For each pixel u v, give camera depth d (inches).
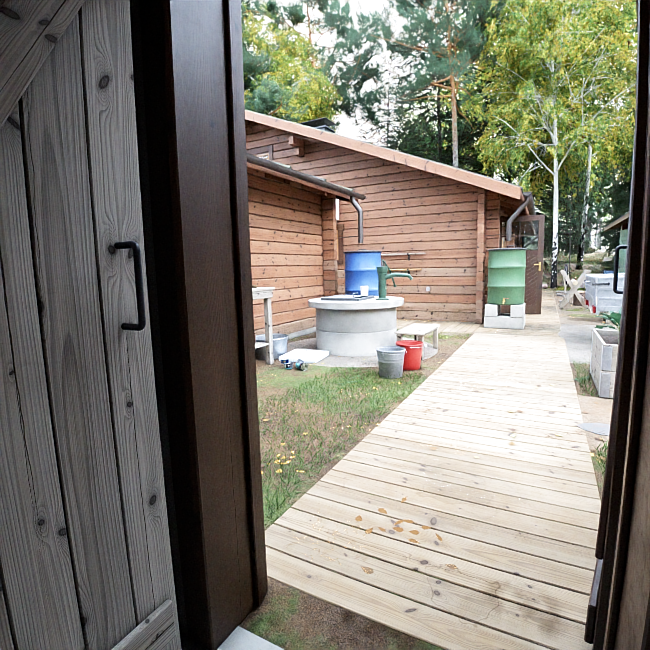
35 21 24.11
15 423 24.84
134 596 33.15
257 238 205.59
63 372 27.48
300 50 751.98
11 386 24.59
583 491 70.13
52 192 26.33
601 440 90.26
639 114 27.46
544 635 42.51
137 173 32.16
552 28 564.75
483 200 267.59
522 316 248.25
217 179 39.70
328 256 263.42
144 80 35.95
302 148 334.11
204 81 37.55
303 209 242.62
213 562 41.26
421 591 49.48
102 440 30.26
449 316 296.42
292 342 223.90
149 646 33.64
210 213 39.09
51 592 26.95
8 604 24.54
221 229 40.51
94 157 28.85
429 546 57.66
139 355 33.04
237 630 44.47
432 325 195.35
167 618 35.41
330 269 263.90
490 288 259.73
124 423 31.96
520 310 248.38
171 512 42.11
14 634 24.84
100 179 29.35
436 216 291.89
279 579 52.08
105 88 29.29
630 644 25.02
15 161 24.25
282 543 59.22
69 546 28.26
